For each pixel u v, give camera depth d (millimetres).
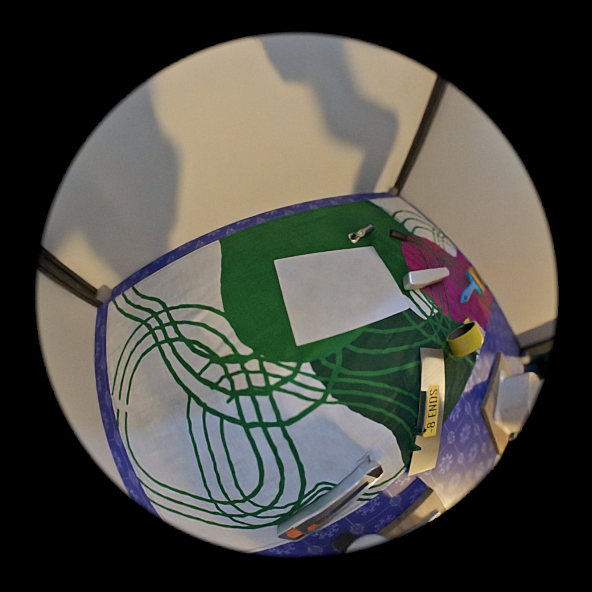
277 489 102
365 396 169
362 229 300
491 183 166
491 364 177
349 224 330
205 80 67
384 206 403
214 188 225
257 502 88
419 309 235
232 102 113
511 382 112
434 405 151
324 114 180
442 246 346
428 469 98
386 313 227
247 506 83
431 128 217
